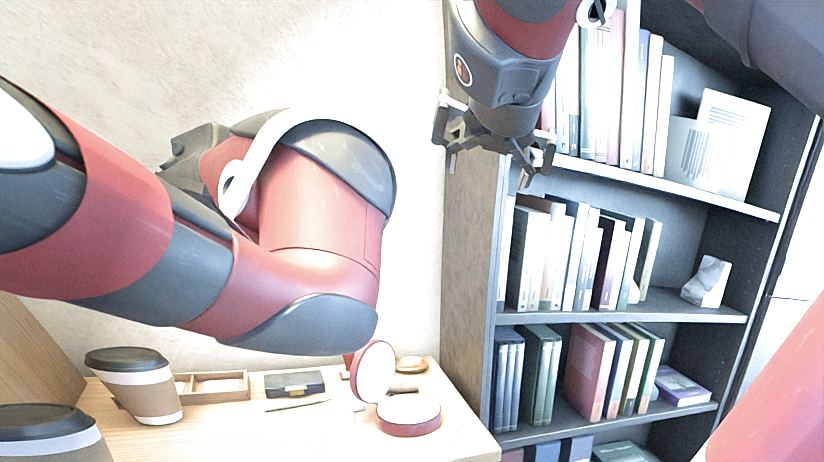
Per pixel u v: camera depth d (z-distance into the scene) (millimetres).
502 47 353
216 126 340
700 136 909
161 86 603
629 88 707
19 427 438
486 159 674
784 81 345
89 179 181
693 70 1002
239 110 642
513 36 345
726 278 1203
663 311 1074
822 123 1004
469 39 341
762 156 1107
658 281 1329
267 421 691
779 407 277
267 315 255
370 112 723
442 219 894
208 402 692
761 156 1109
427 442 747
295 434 681
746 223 1195
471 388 903
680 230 1267
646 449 1716
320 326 287
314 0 634
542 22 334
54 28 560
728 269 1188
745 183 1095
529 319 850
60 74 572
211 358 772
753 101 1087
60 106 580
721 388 1398
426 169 821
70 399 620
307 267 278
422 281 942
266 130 292
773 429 282
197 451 598
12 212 175
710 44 879
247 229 335
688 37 872
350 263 307
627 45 669
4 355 542
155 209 198
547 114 664
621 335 1093
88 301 207
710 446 341
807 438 268
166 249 204
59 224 181
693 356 1460
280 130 289
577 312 912
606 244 886
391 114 740
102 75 582
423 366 970
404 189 817
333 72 674
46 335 624
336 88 685
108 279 197
